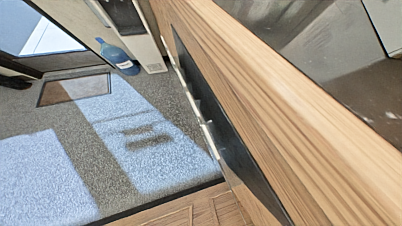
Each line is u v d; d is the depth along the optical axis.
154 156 0.835
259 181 0.132
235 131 0.145
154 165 0.805
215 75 0.142
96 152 0.834
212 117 0.247
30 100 1.040
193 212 0.497
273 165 0.097
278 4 0.072
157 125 0.962
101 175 0.762
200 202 0.553
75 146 0.850
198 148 0.877
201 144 0.894
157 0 0.362
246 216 0.406
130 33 0.750
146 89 1.159
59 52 1.039
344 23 0.061
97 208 0.675
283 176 0.089
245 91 0.055
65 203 0.681
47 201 0.683
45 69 1.173
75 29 0.823
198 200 0.573
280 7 0.070
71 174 0.758
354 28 0.058
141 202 0.698
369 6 0.072
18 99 1.040
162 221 0.491
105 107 1.032
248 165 0.146
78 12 0.734
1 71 0.989
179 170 0.795
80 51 1.080
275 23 0.058
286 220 0.106
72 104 1.035
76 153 0.825
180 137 0.916
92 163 0.796
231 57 0.055
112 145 0.864
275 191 0.113
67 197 0.696
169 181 0.759
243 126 0.123
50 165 0.780
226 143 0.218
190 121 0.993
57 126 0.924
